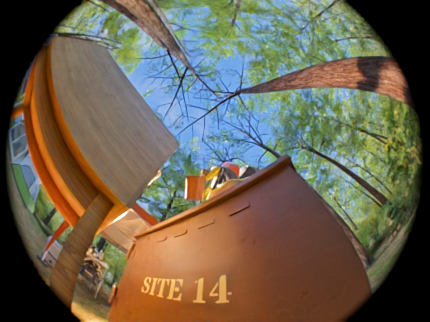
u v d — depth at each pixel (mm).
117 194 194
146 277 236
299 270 105
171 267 240
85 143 168
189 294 153
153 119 473
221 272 175
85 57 189
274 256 149
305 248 126
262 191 290
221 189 382
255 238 201
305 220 163
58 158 119
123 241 3167
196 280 180
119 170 226
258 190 301
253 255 173
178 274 211
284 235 169
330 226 122
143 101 471
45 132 89
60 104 113
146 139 369
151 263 285
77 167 159
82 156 156
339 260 72
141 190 253
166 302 144
